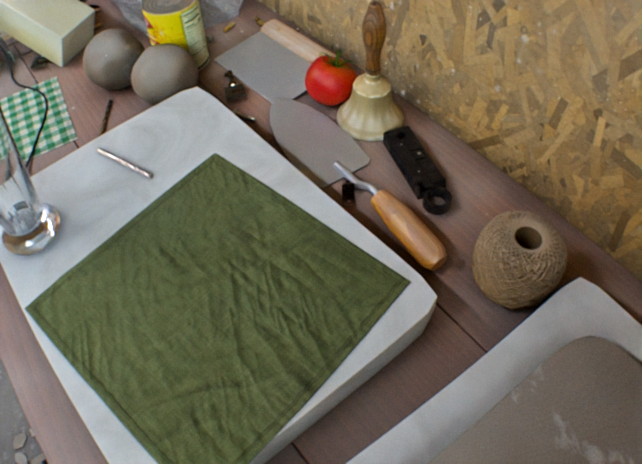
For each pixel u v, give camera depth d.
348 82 0.643
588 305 0.452
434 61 0.605
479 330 0.487
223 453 0.388
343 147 0.631
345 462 0.420
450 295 0.511
